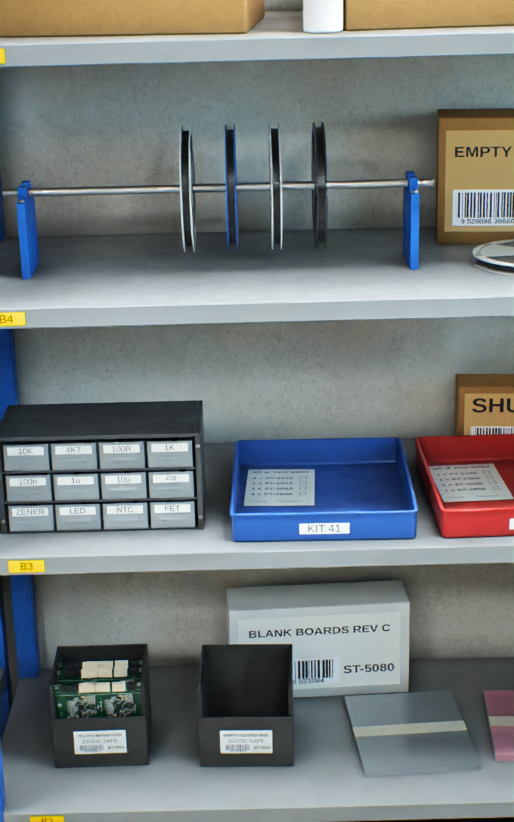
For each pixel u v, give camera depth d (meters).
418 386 2.496
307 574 2.610
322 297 1.990
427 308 1.978
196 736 2.426
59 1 1.927
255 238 2.340
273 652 2.413
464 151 2.224
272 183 2.079
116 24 1.930
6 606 2.626
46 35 1.943
